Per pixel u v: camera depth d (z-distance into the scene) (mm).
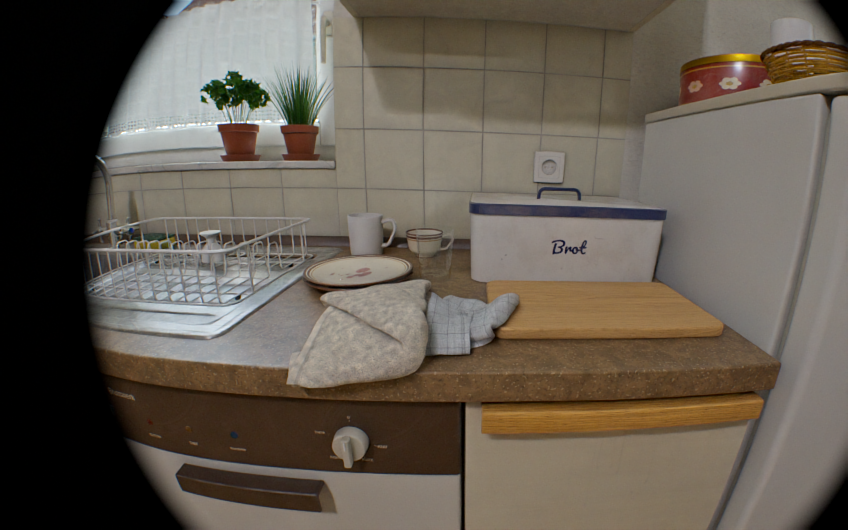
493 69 862
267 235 597
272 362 387
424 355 384
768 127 468
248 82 846
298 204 919
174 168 862
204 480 415
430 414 423
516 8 757
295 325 479
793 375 418
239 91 835
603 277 693
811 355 397
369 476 452
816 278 392
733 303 545
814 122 388
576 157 929
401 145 897
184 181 880
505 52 853
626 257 683
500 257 673
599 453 457
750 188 509
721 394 433
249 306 525
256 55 946
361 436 416
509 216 652
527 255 674
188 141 1017
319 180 906
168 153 1038
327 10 951
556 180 931
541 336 470
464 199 941
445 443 436
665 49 869
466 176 926
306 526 474
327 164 890
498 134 903
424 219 949
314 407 413
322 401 411
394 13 793
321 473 447
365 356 373
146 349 381
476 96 876
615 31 851
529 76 871
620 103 899
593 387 405
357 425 422
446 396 397
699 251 640
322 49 936
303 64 954
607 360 425
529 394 402
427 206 941
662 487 484
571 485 470
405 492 462
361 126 878
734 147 543
